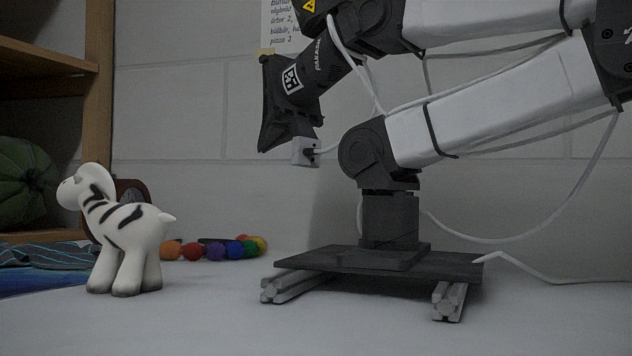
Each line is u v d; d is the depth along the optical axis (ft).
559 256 2.509
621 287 1.978
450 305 1.316
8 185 3.116
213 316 1.321
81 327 1.208
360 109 2.950
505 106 1.622
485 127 1.653
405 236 1.809
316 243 3.032
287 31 3.153
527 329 1.290
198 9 3.445
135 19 3.663
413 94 2.827
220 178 3.328
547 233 2.533
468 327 1.284
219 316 1.322
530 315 1.444
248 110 3.260
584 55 1.484
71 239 3.409
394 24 1.807
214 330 1.192
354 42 1.908
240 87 3.290
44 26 4.025
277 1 3.189
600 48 1.428
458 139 1.700
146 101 3.599
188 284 1.755
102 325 1.226
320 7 2.011
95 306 1.418
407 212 1.814
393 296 1.631
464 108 1.691
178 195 3.459
